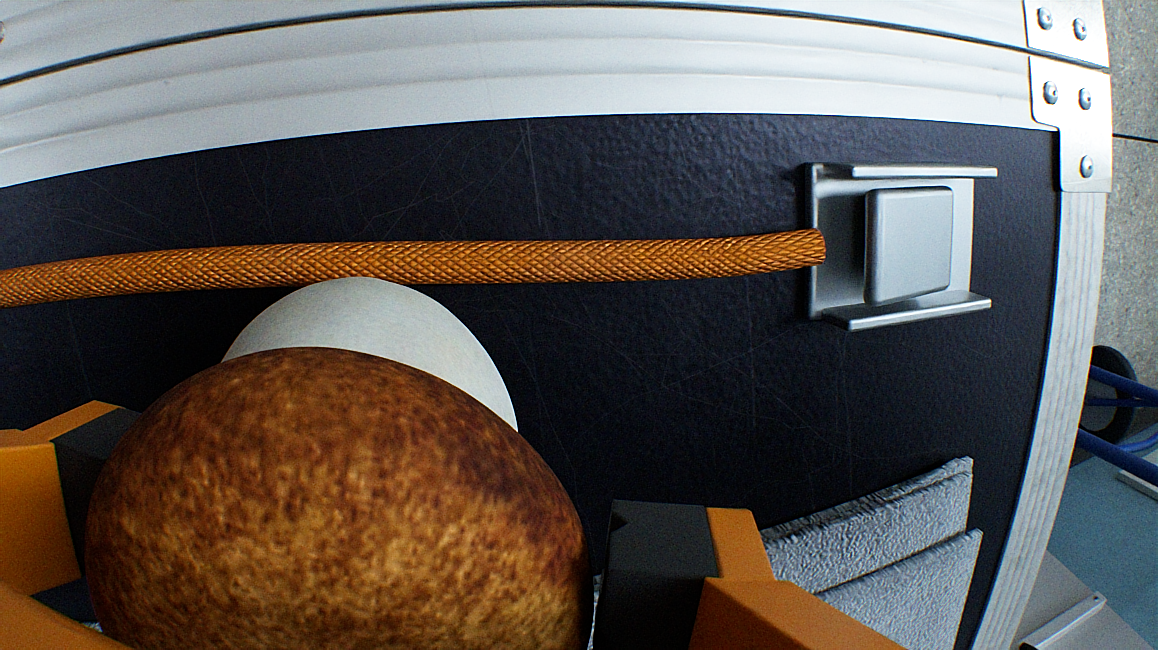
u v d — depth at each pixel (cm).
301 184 12.0
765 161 13.9
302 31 11.3
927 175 13.2
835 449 15.9
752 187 13.9
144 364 12.0
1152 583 65.9
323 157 12.0
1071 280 16.8
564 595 5.6
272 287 12.3
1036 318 16.8
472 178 12.7
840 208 14.1
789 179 14.1
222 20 10.9
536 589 5.3
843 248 14.3
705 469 15.2
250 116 11.4
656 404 14.5
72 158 10.7
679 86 13.0
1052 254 16.5
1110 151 16.2
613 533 6.1
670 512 6.6
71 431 6.3
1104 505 89.7
